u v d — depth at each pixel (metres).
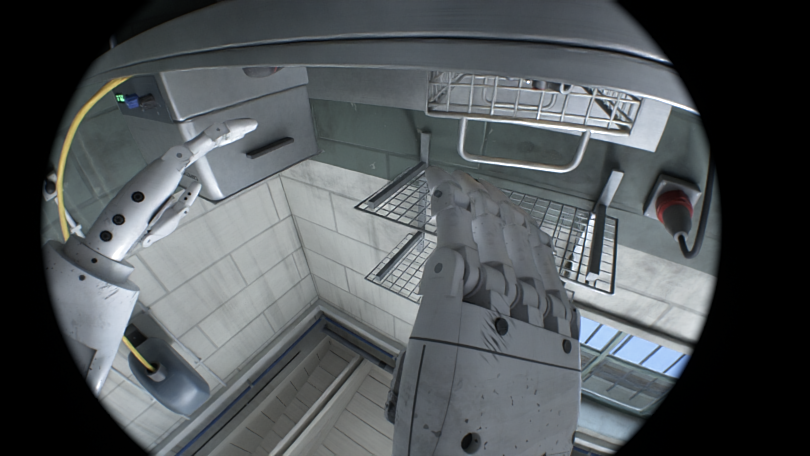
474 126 0.720
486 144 0.732
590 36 0.071
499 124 0.684
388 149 0.916
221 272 1.286
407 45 0.102
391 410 0.092
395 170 0.951
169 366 0.868
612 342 1.030
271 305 1.640
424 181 0.788
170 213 0.277
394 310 1.505
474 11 0.084
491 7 0.081
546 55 0.081
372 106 0.854
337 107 0.931
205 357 1.355
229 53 0.158
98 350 0.167
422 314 0.092
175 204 0.291
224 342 1.432
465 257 0.099
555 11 0.072
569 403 0.094
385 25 0.102
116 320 0.183
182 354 1.237
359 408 2.161
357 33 0.110
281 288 1.661
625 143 0.529
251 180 0.540
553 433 0.085
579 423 1.202
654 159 0.531
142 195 0.185
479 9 0.083
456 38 0.094
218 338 1.390
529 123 0.276
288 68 0.515
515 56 0.086
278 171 0.585
